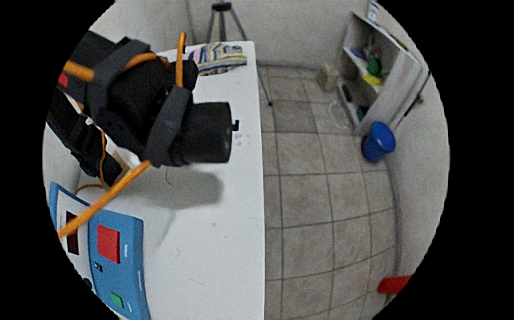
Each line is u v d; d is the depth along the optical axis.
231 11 0.733
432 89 0.426
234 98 0.426
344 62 1.329
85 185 0.308
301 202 1.040
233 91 0.438
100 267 0.183
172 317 0.192
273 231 0.965
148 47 0.109
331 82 1.385
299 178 1.113
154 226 0.285
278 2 0.995
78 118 0.168
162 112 0.132
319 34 1.255
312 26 1.186
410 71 0.562
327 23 1.113
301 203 1.037
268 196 1.064
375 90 0.887
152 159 0.142
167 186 0.323
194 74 0.224
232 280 0.244
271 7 1.054
